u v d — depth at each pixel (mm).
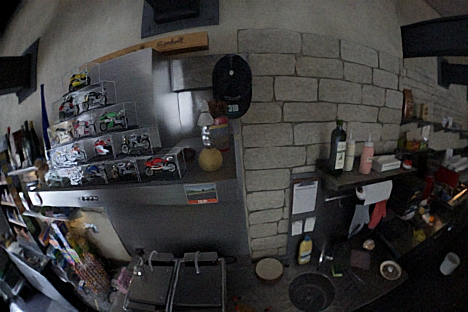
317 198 1034
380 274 922
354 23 704
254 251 1124
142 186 338
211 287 737
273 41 694
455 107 1455
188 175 392
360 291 819
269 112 810
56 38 356
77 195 303
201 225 977
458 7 562
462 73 922
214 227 997
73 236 823
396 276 856
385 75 832
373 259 1064
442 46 545
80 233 834
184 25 585
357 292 839
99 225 854
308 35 702
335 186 754
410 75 1173
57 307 619
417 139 1264
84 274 603
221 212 967
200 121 367
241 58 576
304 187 976
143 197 345
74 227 811
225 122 537
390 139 1002
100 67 371
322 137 908
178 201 365
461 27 343
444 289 1044
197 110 747
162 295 643
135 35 552
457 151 1742
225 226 1008
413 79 1198
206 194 362
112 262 970
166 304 617
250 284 886
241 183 924
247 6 612
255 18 642
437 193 1287
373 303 814
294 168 937
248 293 834
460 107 1487
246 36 665
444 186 1432
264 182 940
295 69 760
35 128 495
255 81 746
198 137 802
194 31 618
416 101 1285
